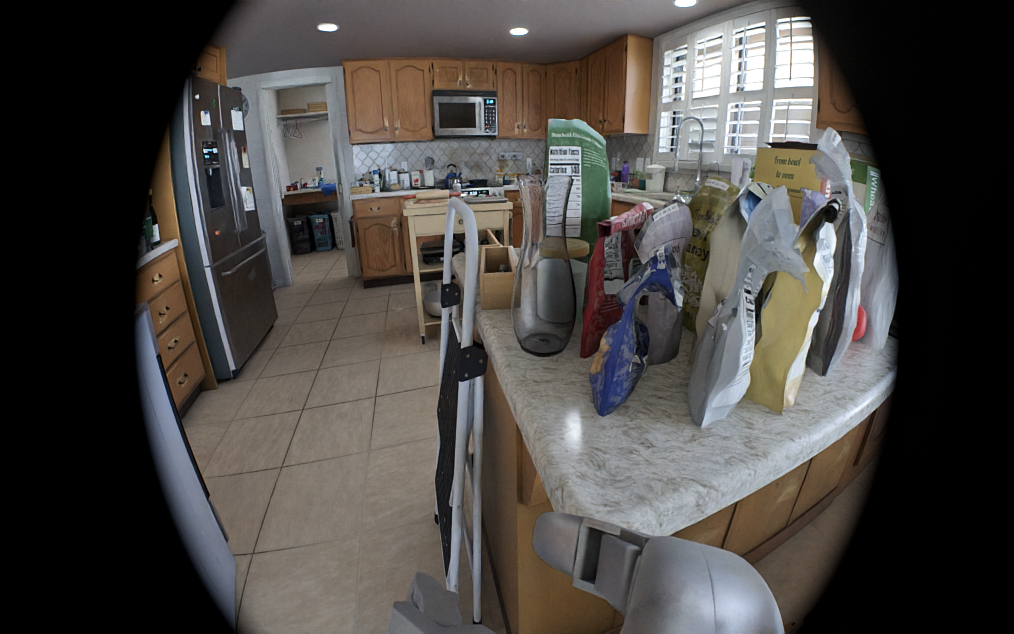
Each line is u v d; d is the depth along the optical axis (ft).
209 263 6.509
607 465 1.104
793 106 6.073
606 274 1.638
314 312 10.977
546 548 0.527
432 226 8.012
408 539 4.241
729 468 1.062
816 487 3.804
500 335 1.941
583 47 11.250
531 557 2.359
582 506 0.975
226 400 6.699
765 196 1.360
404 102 12.132
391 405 6.697
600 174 2.171
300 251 18.422
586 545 0.492
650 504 0.968
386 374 7.685
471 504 4.725
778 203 0.936
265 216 12.586
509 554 2.632
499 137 13.596
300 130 18.192
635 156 11.653
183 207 6.009
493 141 14.490
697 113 8.694
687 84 8.839
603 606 2.881
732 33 7.190
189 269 6.377
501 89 13.016
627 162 10.716
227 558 3.401
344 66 11.207
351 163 13.075
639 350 1.410
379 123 12.081
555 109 13.608
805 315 1.159
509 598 2.880
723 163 8.202
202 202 6.167
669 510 0.967
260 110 11.429
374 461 5.410
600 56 11.177
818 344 1.509
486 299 2.251
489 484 3.294
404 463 5.385
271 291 9.579
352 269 14.410
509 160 14.929
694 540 3.036
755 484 1.091
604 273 1.622
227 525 4.155
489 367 2.645
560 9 8.207
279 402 6.717
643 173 11.354
